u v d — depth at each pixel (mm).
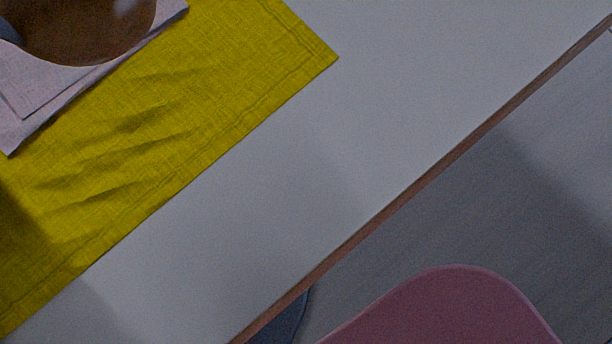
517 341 1176
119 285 895
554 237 1686
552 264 1674
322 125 933
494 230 1688
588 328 1649
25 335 884
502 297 1189
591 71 1759
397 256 1676
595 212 1697
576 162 1718
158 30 952
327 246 905
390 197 917
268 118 934
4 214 910
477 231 1687
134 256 902
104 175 919
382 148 928
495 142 1726
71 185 917
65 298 892
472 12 962
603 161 1719
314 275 906
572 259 1677
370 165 924
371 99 940
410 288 1191
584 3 965
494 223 1691
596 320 1652
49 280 895
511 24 959
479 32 957
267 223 910
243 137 930
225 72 944
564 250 1680
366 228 915
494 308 1185
